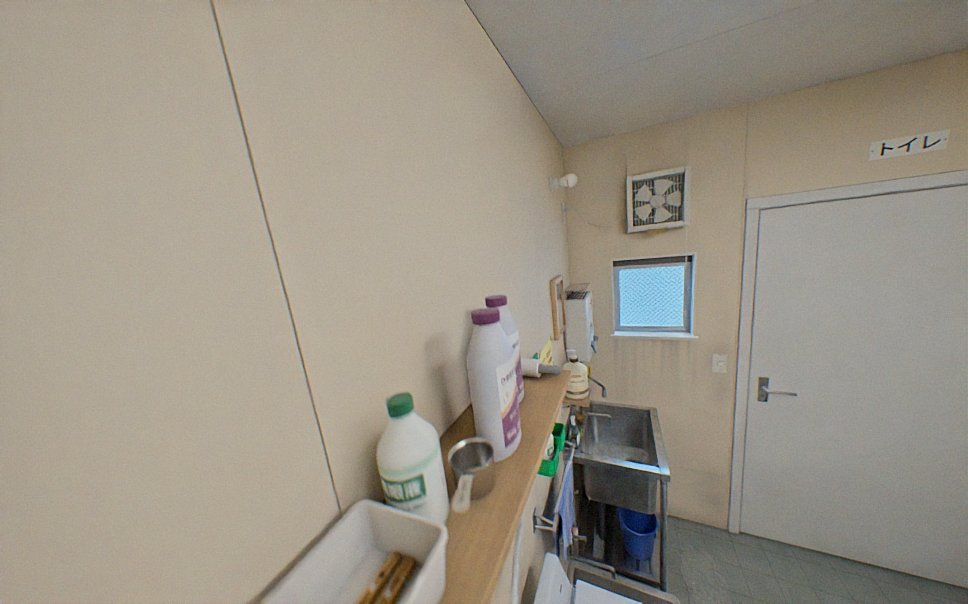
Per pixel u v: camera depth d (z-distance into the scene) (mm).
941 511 1370
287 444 284
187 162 223
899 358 1315
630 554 1568
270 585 268
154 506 203
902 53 1051
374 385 384
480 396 419
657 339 1688
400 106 442
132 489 194
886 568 1509
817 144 1270
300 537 293
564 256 1671
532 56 847
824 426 1480
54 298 169
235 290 249
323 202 324
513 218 894
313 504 306
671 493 1876
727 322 1549
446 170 555
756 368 1544
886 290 1285
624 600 847
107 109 189
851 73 1161
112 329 188
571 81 1001
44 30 168
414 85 474
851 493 1495
